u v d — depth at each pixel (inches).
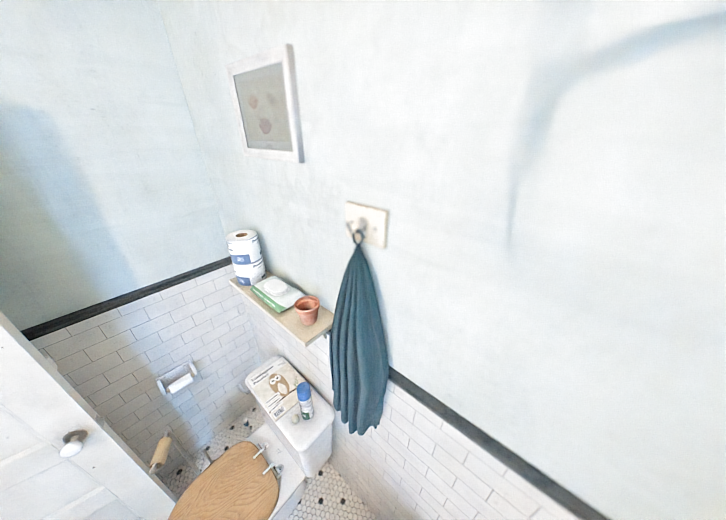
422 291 20.84
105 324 39.71
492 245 15.60
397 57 15.26
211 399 60.10
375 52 16.06
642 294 11.78
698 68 8.67
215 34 27.13
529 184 13.15
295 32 19.77
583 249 12.64
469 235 16.36
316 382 45.01
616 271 12.10
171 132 38.70
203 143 40.49
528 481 19.50
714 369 11.10
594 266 12.59
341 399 33.51
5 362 25.59
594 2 9.62
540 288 14.66
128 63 33.03
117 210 36.82
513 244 14.76
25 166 29.44
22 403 27.77
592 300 13.18
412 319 22.89
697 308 10.76
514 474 20.88
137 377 45.84
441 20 13.09
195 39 30.29
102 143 33.55
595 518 17.10
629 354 12.96
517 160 13.12
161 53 35.09
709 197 9.50
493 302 16.96
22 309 32.83
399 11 14.26
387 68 15.92
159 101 36.52
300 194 27.50
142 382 46.79
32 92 28.22
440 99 14.52
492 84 12.65
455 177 15.59
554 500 18.49
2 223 29.49
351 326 23.90
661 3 8.68
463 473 25.57
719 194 9.32
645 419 13.55
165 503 46.13
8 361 25.69
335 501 53.19
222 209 45.93
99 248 36.65
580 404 15.58
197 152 42.15
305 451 38.67
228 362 60.44
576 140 11.35
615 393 14.06
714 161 9.14
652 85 9.43
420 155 16.59
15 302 32.19
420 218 18.37
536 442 18.79
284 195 29.80
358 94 18.03
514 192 13.75
